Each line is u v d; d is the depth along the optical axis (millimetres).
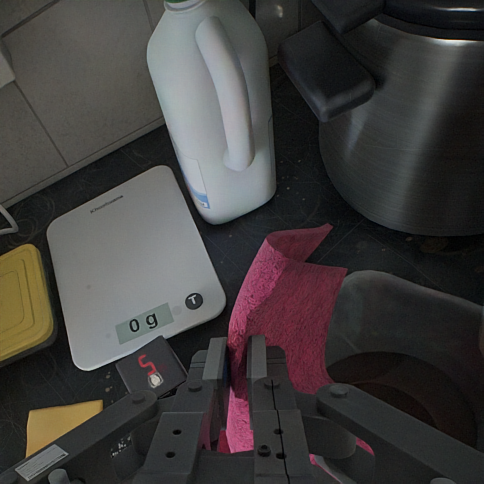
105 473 124
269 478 84
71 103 472
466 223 319
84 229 484
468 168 276
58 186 553
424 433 97
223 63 276
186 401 128
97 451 120
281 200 424
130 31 424
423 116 260
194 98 311
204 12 288
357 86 264
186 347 407
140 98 485
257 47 297
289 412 105
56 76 444
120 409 131
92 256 466
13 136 490
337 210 398
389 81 258
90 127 502
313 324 201
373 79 263
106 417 129
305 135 440
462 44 218
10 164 520
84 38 420
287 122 454
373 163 315
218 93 289
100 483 124
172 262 424
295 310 185
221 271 422
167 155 502
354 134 314
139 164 513
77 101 472
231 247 427
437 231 336
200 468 102
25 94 453
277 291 157
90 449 118
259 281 148
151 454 101
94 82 458
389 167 306
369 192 340
